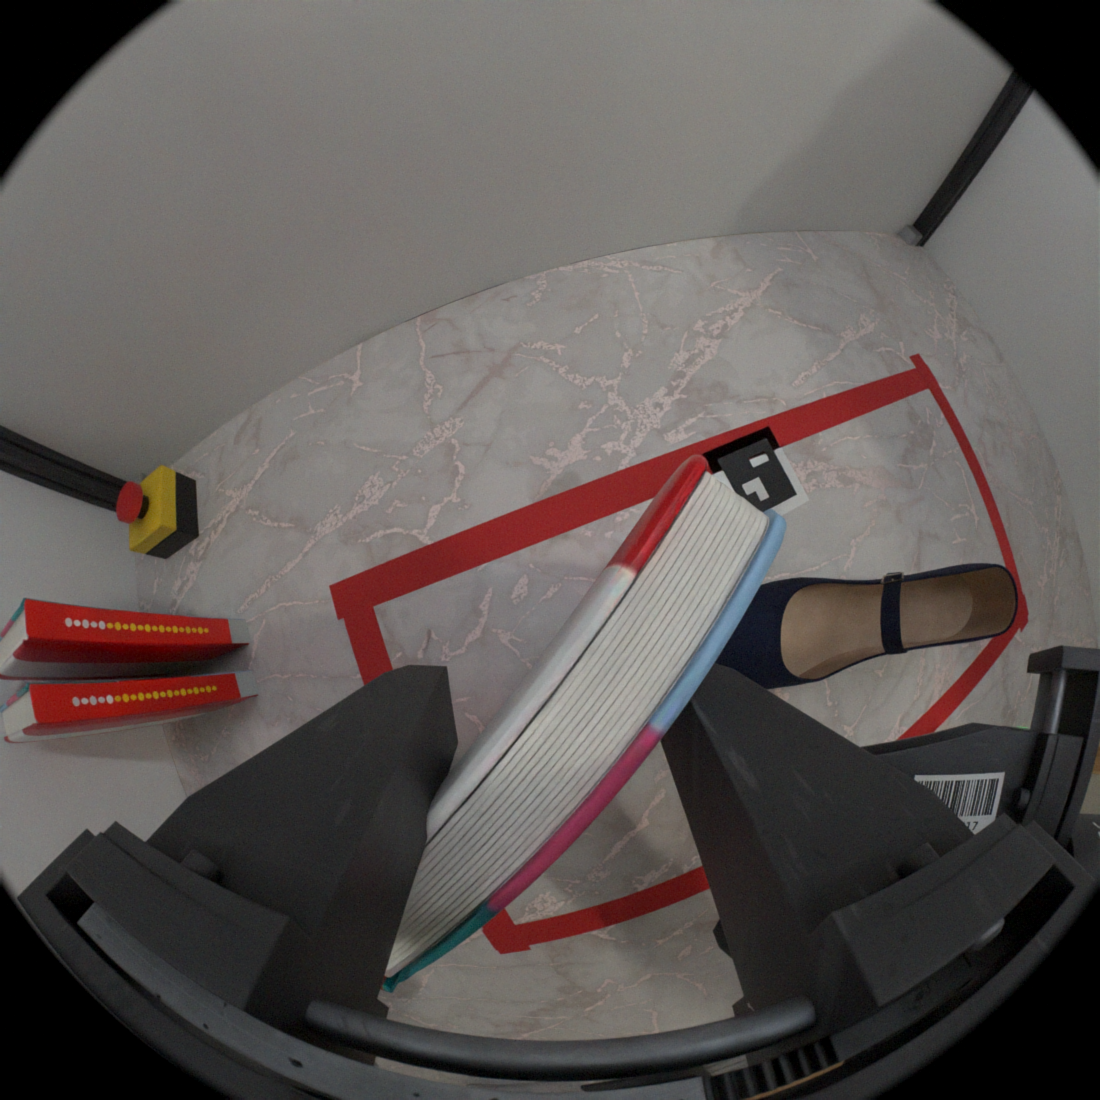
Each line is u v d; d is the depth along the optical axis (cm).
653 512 8.0
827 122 18.9
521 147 20.3
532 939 21.2
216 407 29.9
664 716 6.9
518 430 30.4
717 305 32.7
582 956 20.6
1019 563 25.3
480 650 27.0
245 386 30.0
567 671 7.2
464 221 25.5
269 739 25.7
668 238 34.1
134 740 21.1
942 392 30.1
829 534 27.5
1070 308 15.5
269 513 30.0
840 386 30.4
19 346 8.6
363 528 29.2
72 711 9.1
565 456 29.7
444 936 5.9
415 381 31.9
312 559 28.9
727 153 23.7
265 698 26.5
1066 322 17.2
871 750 8.3
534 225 28.3
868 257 35.0
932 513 27.3
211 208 13.7
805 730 6.0
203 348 23.3
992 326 31.4
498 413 30.8
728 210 31.3
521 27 10.7
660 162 24.2
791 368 30.9
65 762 12.0
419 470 30.0
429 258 27.8
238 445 31.8
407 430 30.9
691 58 13.8
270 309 24.4
